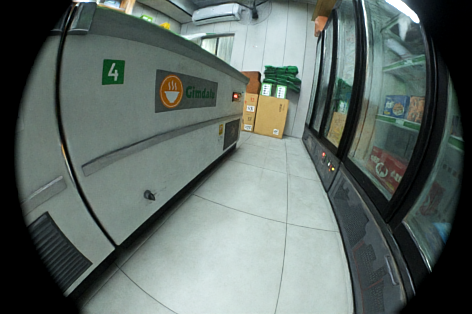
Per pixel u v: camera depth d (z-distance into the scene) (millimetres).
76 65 113
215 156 1066
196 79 591
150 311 183
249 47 2278
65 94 115
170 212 640
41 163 78
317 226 647
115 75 231
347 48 1088
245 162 1331
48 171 97
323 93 1624
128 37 206
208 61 602
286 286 349
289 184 1049
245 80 1241
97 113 217
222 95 917
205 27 2306
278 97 2145
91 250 188
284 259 469
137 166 394
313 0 1292
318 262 436
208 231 581
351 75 931
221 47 4635
